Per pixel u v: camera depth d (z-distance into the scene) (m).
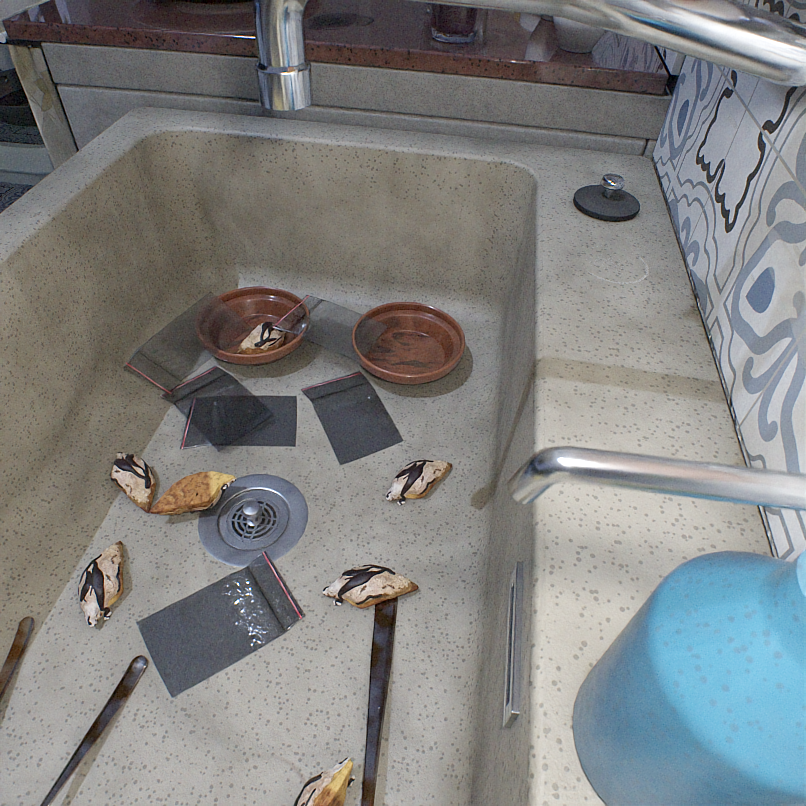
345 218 0.693
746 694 0.149
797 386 0.304
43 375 0.527
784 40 0.209
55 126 0.778
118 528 0.525
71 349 0.561
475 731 0.398
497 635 0.377
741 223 0.395
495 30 0.661
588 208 0.532
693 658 0.160
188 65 0.646
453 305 0.748
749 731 0.148
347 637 0.465
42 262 0.506
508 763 0.276
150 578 0.493
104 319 0.606
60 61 0.664
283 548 0.517
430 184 0.646
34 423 0.523
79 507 0.538
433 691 0.439
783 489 0.114
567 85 0.601
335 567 0.506
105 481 0.559
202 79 0.654
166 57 0.643
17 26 0.643
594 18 0.216
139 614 0.472
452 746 0.409
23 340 0.496
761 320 0.351
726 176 0.430
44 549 0.508
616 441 0.351
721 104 0.457
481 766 0.356
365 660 0.453
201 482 0.530
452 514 0.547
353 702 0.432
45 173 0.847
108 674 0.439
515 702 0.274
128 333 0.654
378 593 0.472
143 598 0.481
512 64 0.594
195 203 0.709
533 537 0.310
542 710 0.248
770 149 0.367
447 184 0.643
